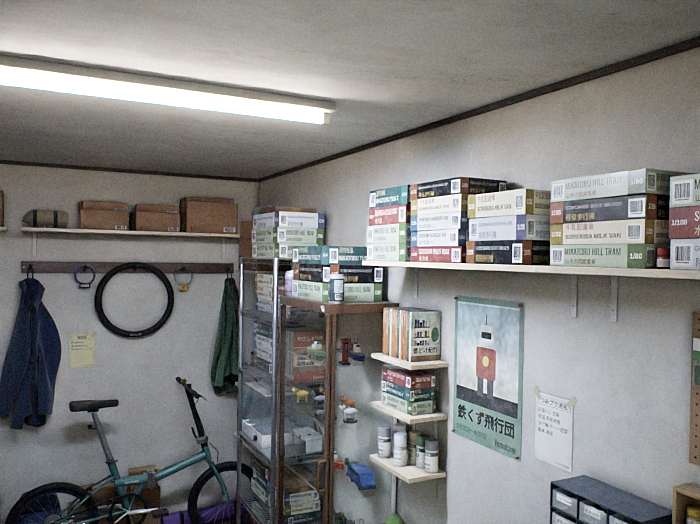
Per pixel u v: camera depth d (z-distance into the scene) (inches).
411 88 77.05
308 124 99.19
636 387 63.74
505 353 81.38
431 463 92.22
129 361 157.64
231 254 169.05
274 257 126.25
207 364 166.72
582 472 69.93
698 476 57.72
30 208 146.77
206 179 165.51
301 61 67.07
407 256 88.35
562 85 72.42
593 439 68.59
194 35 59.63
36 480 148.60
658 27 55.61
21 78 68.80
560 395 72.94
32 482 148.22
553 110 74.29
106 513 150.38
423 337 93.06
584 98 70.09
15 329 141.41
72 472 152.16
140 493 153.95
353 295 104.68
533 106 77.28
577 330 70.73
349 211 122.43
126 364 157.33
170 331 162.11
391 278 107.79
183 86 75.19
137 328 158.35
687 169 58.94
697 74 58.12
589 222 59.11
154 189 159.50
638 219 54.12
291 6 52.30
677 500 57.00
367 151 115.97
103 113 93.79
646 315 62.77
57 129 106.68
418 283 100.18
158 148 124.30
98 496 149.60
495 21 54.85
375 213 96.14
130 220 154.40
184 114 93.55
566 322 72.21
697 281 57.96
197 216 154.93
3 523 145.64
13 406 146.06
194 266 164.02
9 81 68.32
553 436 73.75
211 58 66.56
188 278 163.92
